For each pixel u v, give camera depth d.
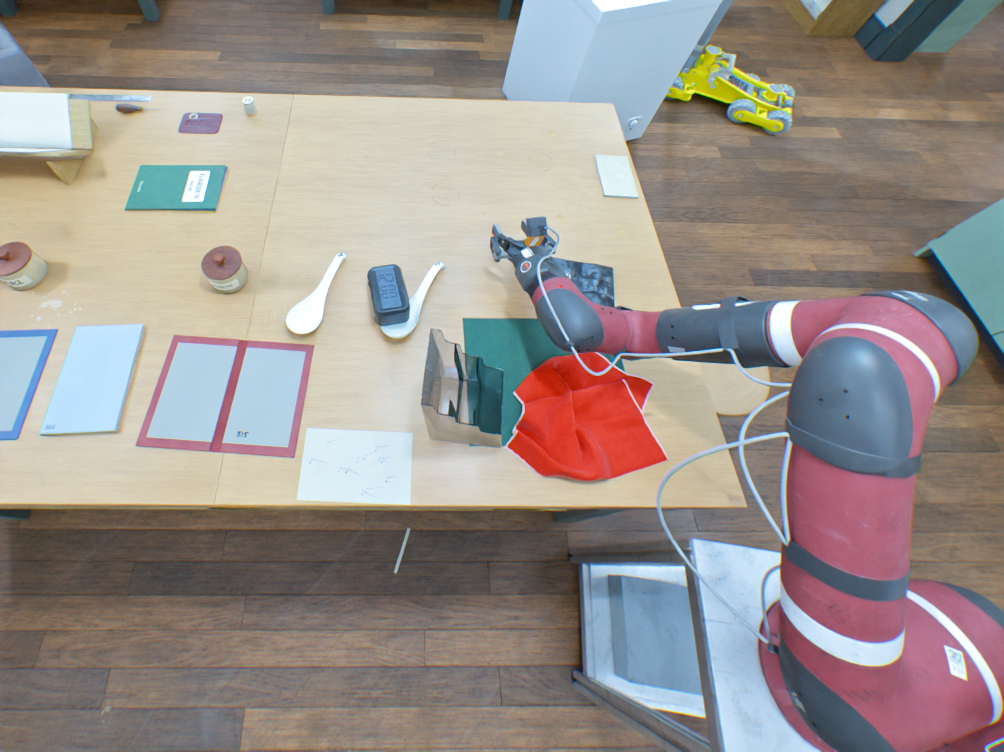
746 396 1.272
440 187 1.289
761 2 3.479
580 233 1.223
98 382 0.967
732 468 0.933
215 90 2.772
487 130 1.412
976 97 2.976
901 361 0.479
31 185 1.245
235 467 0.904
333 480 0.897
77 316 1.055
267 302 1.089
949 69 3.123
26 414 0.940
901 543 0.485
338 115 1.425
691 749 0.866
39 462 0.897
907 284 2.222
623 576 1.368
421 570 1.565
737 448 1.804
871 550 0.490
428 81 2.880
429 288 1.123
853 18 3.169
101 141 1.336
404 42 3.077
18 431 0.922
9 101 1.260
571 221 1.243
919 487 1.752
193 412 0.952
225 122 1.393
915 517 1.699
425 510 1.658
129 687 1.389
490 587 1.546
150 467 0.899
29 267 1.052
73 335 1.018
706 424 0.976
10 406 0.946
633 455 0.934
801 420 0.521
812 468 0.516
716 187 2.503
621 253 1.194
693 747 0.862
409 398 0.984
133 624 1.466
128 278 1.110
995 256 1.984
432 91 2.832
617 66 2.145
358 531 1.617
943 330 0.517
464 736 1.358
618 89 2.276
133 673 1.405
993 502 1.734
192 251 1.155
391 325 1.061
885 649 0.511
